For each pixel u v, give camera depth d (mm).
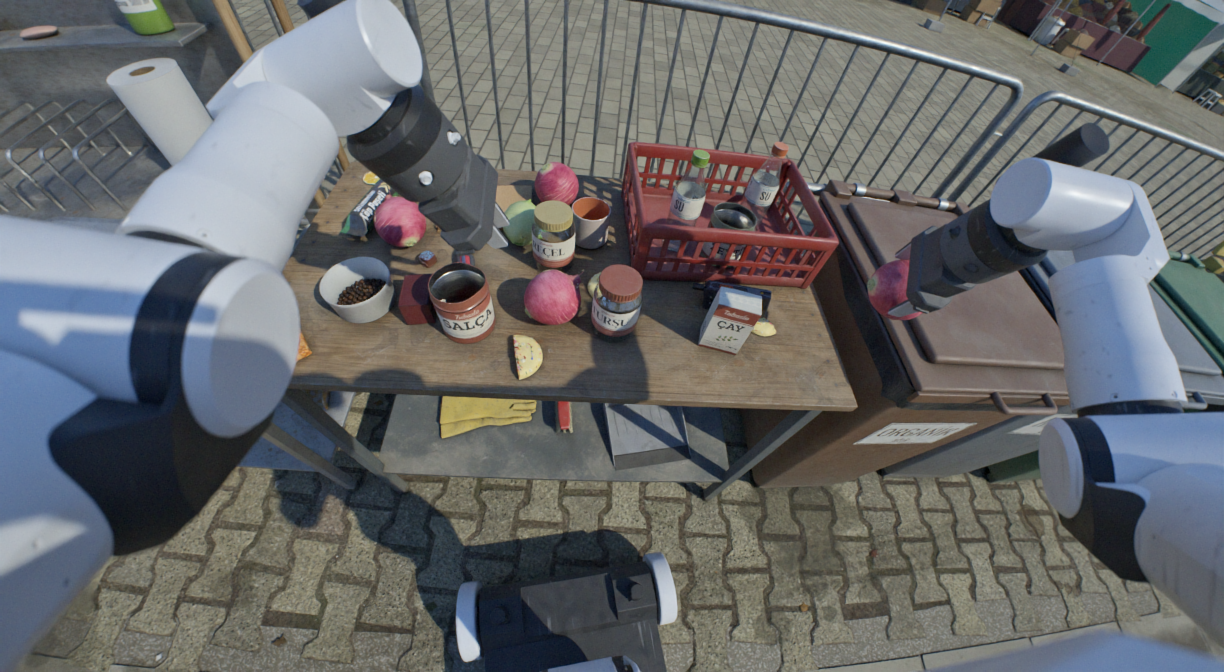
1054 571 1395
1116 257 284
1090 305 291
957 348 691
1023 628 1269
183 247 141
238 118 199
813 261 813
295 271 729
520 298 757
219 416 139
